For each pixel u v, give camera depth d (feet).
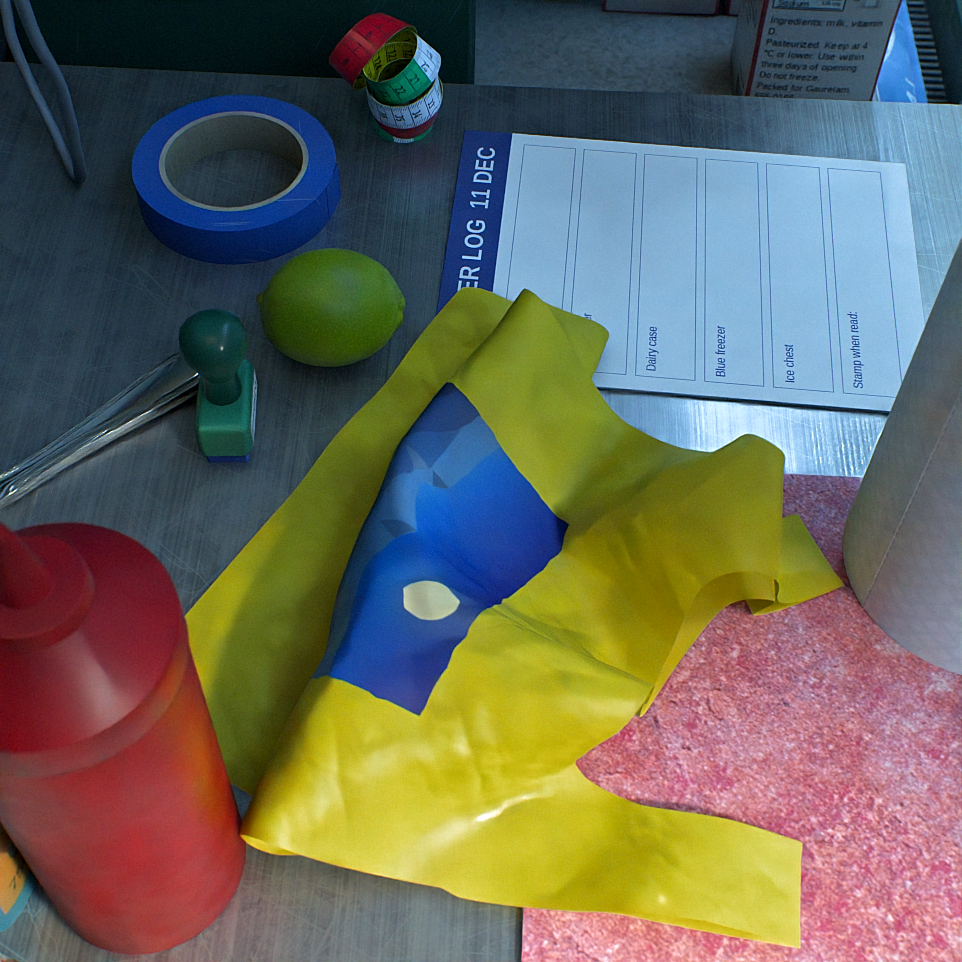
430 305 2.484
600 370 2.394
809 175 2.692
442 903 1.856
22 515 2.202
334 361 2.307
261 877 1.872
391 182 2.667
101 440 2.260
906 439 1.880
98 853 1.530
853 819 1.927
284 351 2.309
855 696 2.037
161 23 2.965
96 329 2.433
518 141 2.731
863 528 2.070
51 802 1.416
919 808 1.939
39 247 2.544
